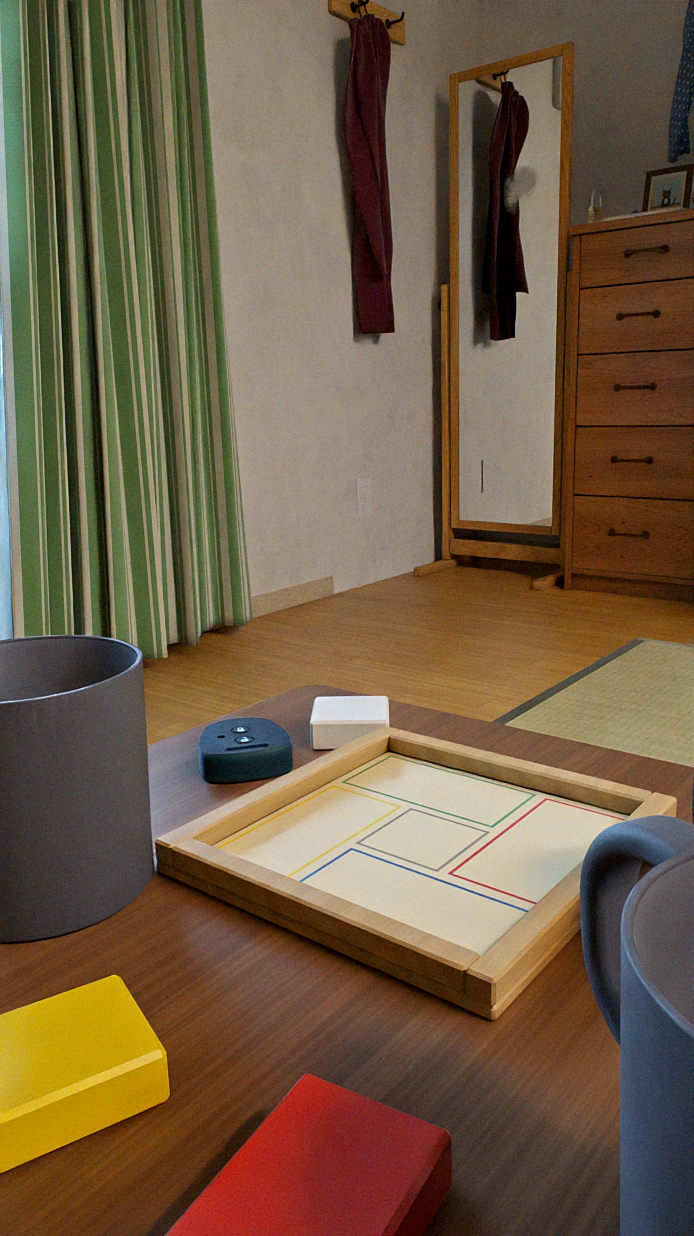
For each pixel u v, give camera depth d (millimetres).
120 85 1790
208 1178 213
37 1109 217
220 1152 221
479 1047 253
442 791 403
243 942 305
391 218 2780
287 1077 244
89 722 300
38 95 1726
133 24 1879
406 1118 209
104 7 1760
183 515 2068
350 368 2717
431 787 408
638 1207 154
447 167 2974
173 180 1967
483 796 397
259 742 439
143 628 2027
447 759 428
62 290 1849
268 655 2151
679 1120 137
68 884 307
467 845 355
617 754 451
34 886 303
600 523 2638
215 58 2180
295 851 354
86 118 1758
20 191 1716
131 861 326
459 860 344
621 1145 164
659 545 2544
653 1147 145
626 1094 156
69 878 307
